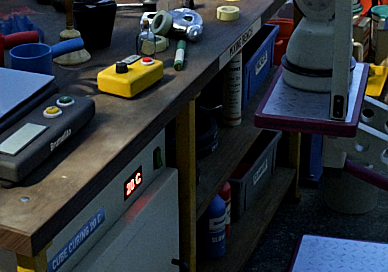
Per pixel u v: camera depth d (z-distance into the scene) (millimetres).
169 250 1594
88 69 1544
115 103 1380
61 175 1126
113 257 1341
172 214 1591
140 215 1439
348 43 1408
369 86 3305
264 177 2498
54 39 1725
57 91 1342
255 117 1497
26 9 1953
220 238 2117
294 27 2516
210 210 2087
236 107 2121
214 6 1944
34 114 1239
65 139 1205
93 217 1325
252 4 1954
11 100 1237
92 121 1308
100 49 1656
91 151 1201
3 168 1081
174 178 1587
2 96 1253
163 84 1462
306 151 2774
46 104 1277
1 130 1178
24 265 1070
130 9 1841
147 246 1480
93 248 1320
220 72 2208
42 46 1490
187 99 1456
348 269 1879
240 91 2118
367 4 4110
